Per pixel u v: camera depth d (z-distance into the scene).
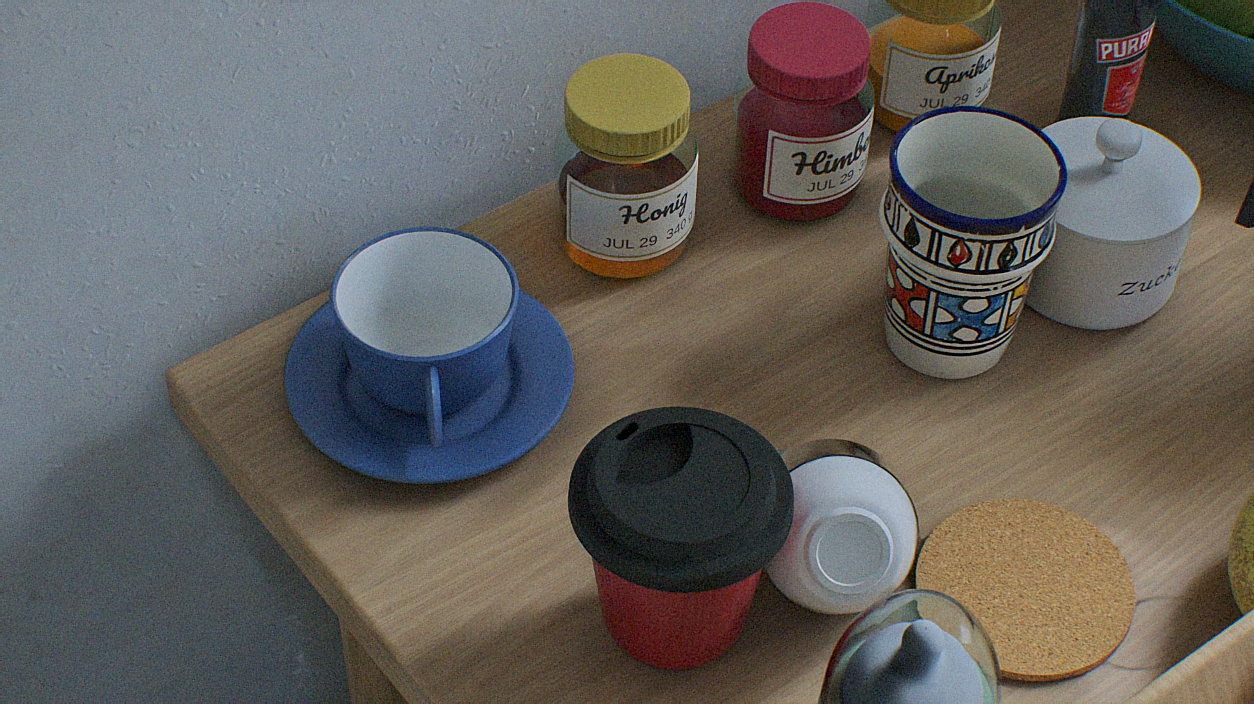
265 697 1.354
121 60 0.970
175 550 1.209
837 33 1.107
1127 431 1.061
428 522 1.017
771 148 1.116
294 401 1.046
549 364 1.067
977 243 1.000
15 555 1.130
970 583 0.990
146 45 0.974
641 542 0.882
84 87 0.967
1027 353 1.095
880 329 1.105
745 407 1.068
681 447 0.923
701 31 1.212
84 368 1.077
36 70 0.944
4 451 1.078
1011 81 1.238
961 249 1.005
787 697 0.954
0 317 1.021
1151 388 1.080
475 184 1.174
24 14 0.922
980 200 1.075
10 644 1.171
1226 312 1.116
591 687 0.956
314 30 1.032
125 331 1.079
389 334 1.072
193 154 1.033
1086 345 1.099
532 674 0.961
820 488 0.927
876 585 0.924
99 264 1.039
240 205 1.074
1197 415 1.068
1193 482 1.039
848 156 1.123
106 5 0.946
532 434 1.034
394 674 0.979
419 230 1.050
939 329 1.052
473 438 1.039
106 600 1.199
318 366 1.066
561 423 1.060
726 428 0.919
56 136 0.974
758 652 0.970
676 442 0.925
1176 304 1.120
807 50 1.097
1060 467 1.045
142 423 1.128
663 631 0.924
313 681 1.376
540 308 1.089
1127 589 0.988
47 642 1.190
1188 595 0.994
